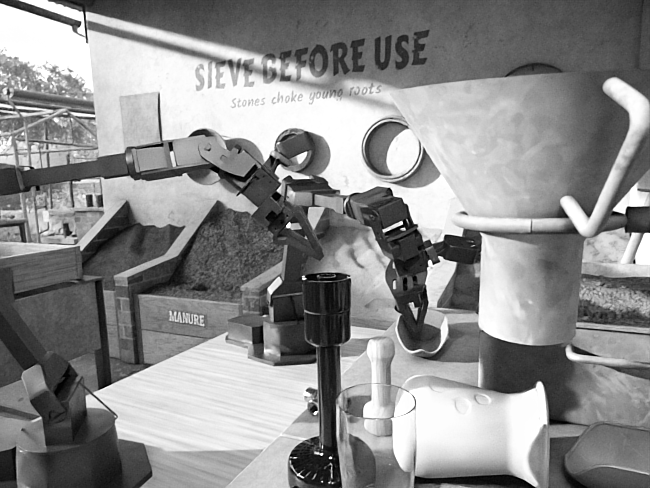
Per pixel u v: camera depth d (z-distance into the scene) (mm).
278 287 1145
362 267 2933
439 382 535
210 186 3780
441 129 303
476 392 520
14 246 1850
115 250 3809
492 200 315
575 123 257
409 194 3139
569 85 243
